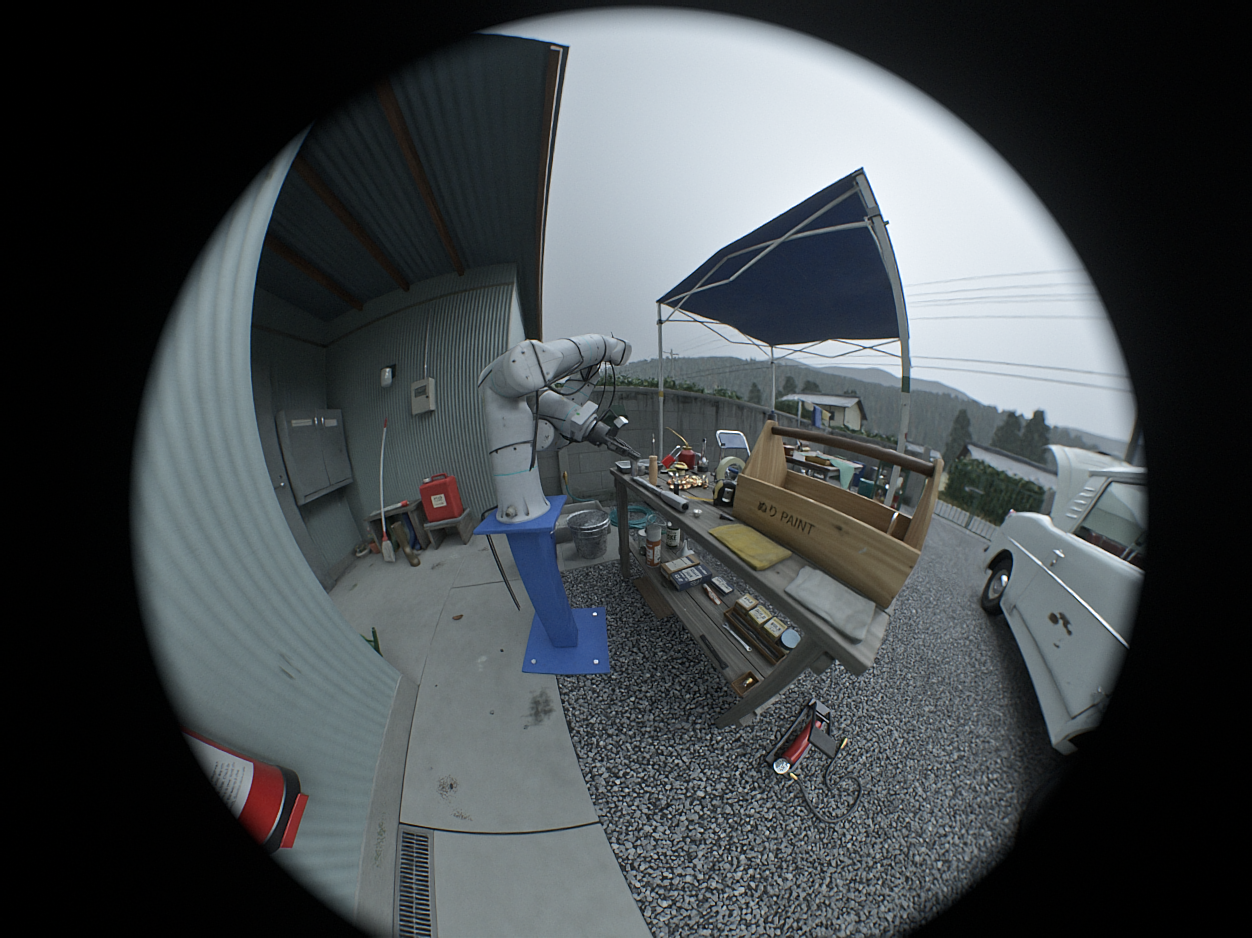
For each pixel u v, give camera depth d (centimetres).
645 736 41.7
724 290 100.9
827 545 28.1
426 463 129.0
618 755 35.1
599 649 74.5
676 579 83.6
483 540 152.5
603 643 77.5
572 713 48.3
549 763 29.3
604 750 36.7
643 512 201.8
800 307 90.3
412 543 126.1
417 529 122.0
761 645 52.8
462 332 99.6
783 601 24.9
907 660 30.5
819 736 20.3
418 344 82.5
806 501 31.6
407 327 68.0
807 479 49.0
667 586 85.7
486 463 156.6
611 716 48.7
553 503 59.0
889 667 33.9
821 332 116.1
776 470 52.3
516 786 18.9
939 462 10.7
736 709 34.7
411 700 28.4
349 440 73.3
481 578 109.6
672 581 86.5
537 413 45.3
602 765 31.5
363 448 86.1
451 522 133.6
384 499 113.7
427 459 128.4
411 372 90.6
